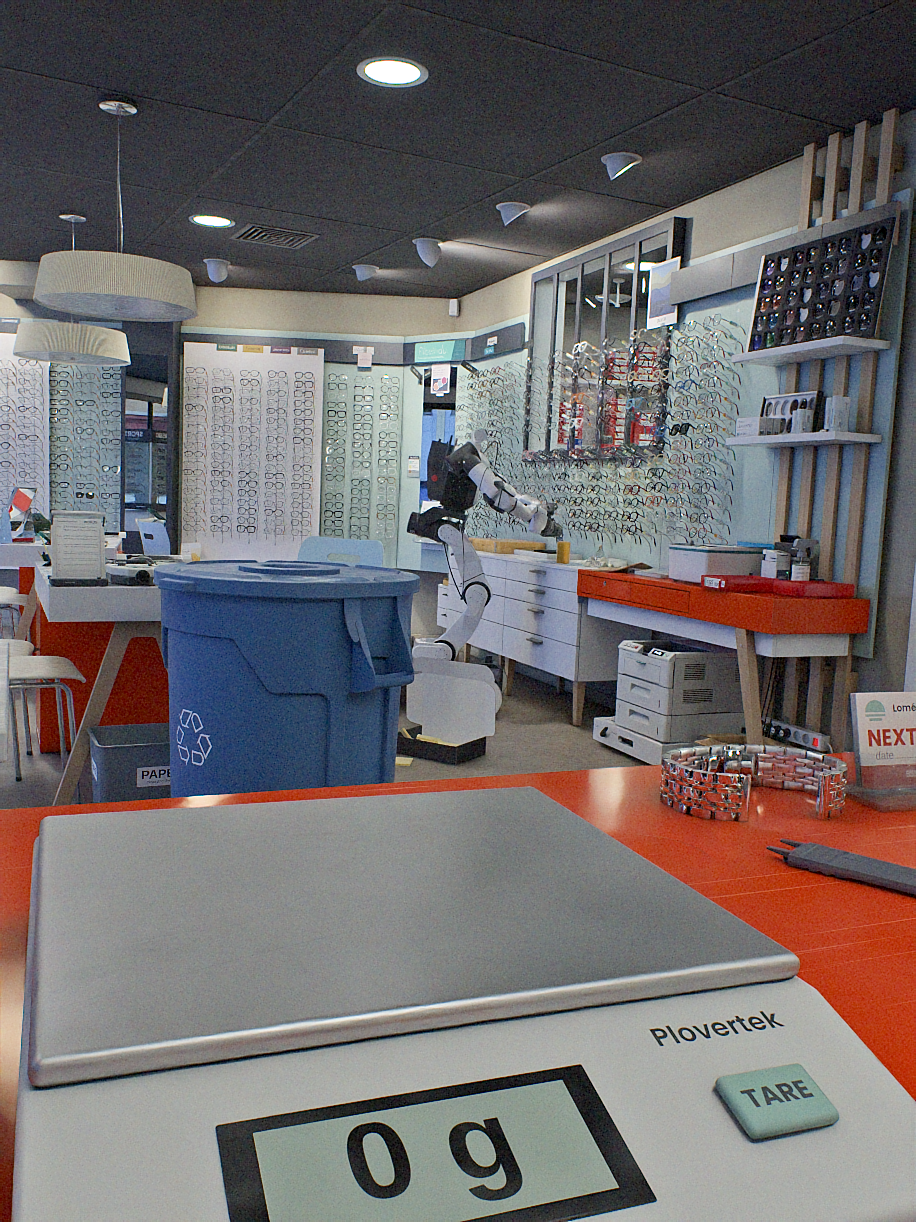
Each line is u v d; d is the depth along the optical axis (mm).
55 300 3986
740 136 4057
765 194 4445
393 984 258
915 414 3709
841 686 3950
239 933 284
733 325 4450
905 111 3735
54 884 313
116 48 3493
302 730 2528
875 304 3669
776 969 282
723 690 4304
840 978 371
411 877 331
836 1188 223
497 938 288
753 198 4516
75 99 3971
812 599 3740
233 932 284
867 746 608
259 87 3770
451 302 7432
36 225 5938
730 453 4590
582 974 268
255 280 7200
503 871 340
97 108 4054
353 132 4191
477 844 365
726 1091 239
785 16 3070
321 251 6258
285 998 249
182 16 3235
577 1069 242
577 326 5781
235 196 5172
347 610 2497
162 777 3170
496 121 4003
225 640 2503
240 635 2474
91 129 4296
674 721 4229
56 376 7345
